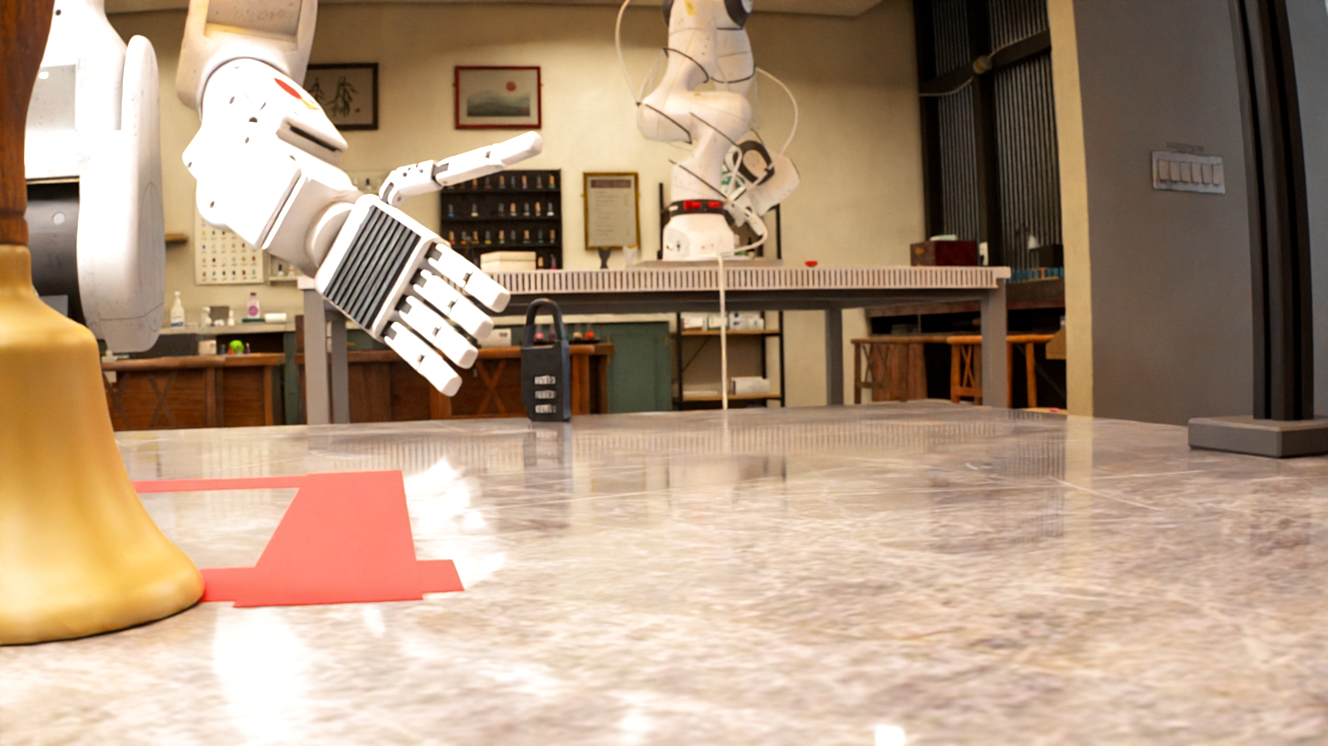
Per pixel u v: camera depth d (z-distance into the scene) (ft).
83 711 0.497
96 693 0.527
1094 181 11.369
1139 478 1.224
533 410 2.437
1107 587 0.708
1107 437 1.715
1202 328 11.728
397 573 0.833
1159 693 0.486
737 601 0.725
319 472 1.538
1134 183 11.477
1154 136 11.519
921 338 17.644
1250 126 1.423
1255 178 1.426
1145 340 11.566
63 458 0.677
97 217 2.910
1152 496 1.086
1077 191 11.508
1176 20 11.556
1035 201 19.217
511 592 0.769
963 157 21.503
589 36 21.216
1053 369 18.380
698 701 0.523
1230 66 11.735
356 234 2.694
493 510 1.154
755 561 0.855
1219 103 11.706
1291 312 1.396
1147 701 0.477
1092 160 11.357
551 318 19.845
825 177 22.272
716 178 8.733
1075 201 11.558
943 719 0.479
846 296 8.581
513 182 20.904
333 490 1.329
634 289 8.151
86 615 0.637
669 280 8.207
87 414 0.704
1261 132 1.401
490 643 0.636
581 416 2.578
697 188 8.673
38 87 2.940
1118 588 0.702
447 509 1.168
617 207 21.428
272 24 3.671
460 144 20.812
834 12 21.933
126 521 0.709
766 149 9.643
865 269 8.463
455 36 20.706
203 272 19.918
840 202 22.355
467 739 0.476
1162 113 11.536
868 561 0.838
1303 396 1.408
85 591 0.645
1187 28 11.591
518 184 21.041
